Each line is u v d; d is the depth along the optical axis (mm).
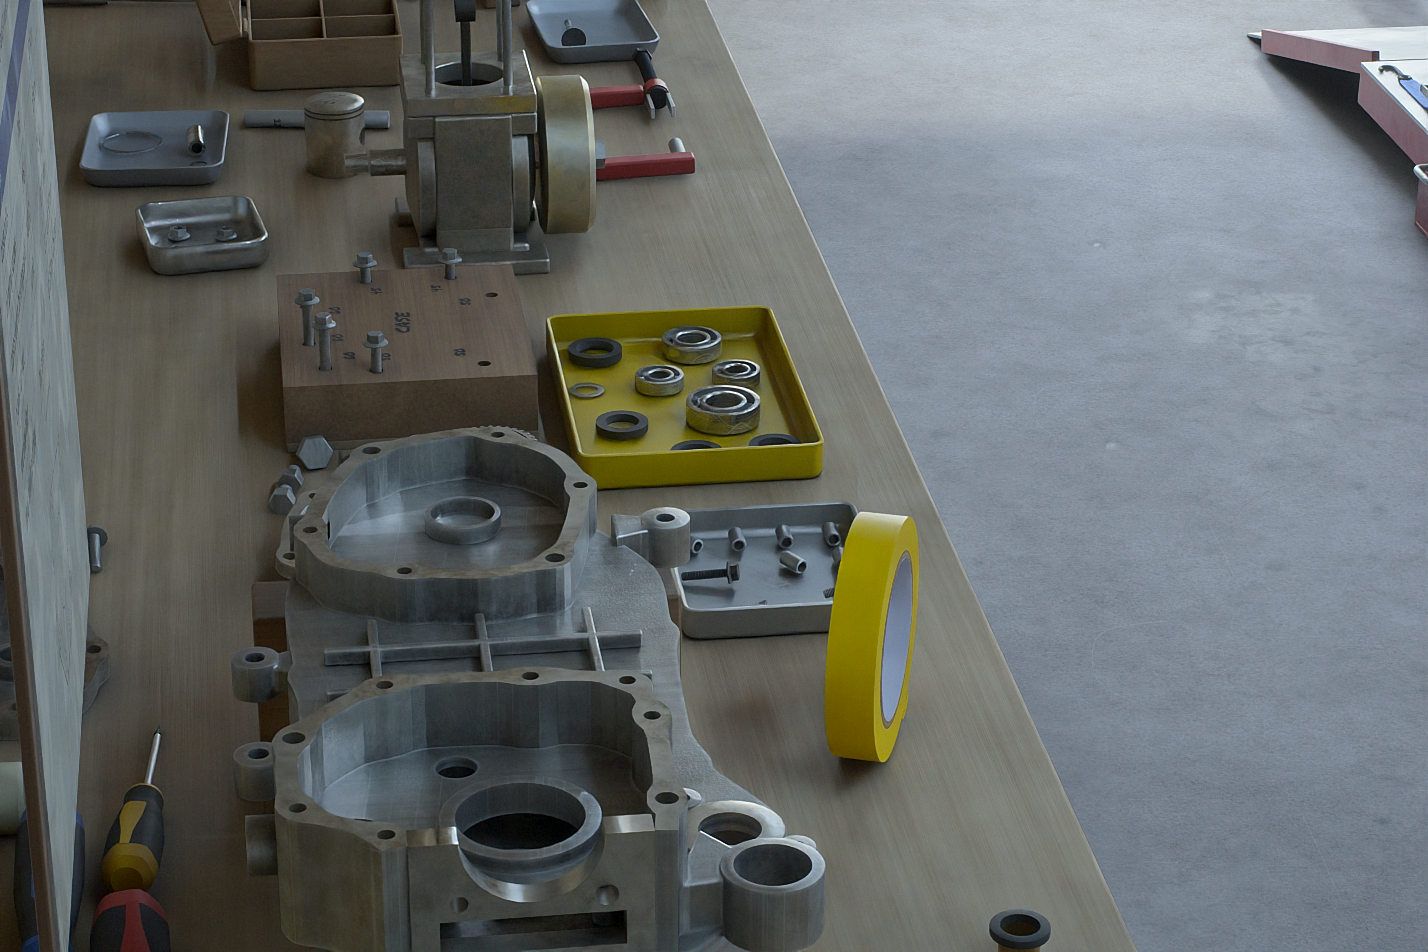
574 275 2127
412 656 1405
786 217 2221
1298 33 5424
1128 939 1450
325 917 1206
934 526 1809
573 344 2003
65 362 877
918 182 4854
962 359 4281
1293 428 4098
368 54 2439
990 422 4108
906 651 1607
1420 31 5389
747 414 1903
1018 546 3805
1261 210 4763
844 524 1798
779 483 1856
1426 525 3861
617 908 1199
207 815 1537
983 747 1597
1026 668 3548
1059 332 4361
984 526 3851
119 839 1470
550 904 1194
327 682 1389
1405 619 3653
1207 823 3269
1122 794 3318
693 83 2463
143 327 2047
